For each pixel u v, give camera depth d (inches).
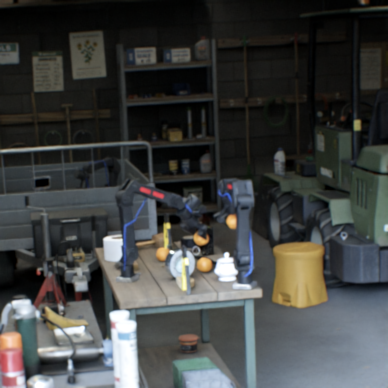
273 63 422.29
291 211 336.65
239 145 427.55
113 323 125.58
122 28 411.63
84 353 137.25
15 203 284.48
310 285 280.23
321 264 282.17
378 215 271.37
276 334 257.61
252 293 174.47
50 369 136.73
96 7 408.42
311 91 334.51
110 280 187.21
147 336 262.15
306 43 422.37
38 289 319.30
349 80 427.94
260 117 426.28
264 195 371.74
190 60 417.62
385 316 268.17
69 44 410.02
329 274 292.81
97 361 139.03
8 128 413.75
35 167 348.70
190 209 187.34
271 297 293.89
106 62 413.38
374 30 424.92
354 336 252.28
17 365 113.42
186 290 173.70
